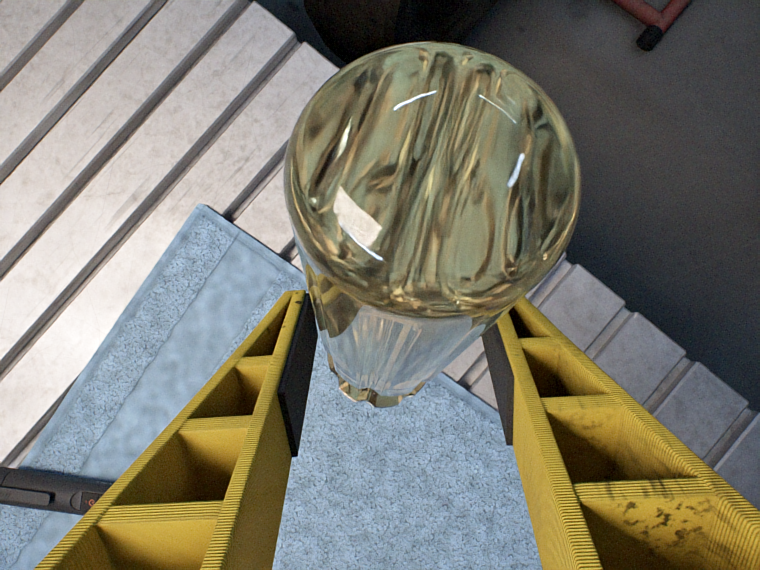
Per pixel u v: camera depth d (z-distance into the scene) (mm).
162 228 406
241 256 397
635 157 1143
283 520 377
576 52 1172
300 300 107
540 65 1174
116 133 416
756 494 365
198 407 81
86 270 410
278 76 413
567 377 85
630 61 1164
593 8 1179
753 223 1117
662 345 378
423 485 374
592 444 76
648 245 1124
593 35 1174
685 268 1116
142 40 422
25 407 399
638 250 1124
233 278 395
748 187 1124
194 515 64
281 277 394
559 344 86
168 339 394
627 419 72
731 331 1099
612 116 1154
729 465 368
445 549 369
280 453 83
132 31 429
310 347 106
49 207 413
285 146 409
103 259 419
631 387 376
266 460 75
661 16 1135
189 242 400
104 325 402
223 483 81
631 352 379
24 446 406
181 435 77
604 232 1132
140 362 393
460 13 1054
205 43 424
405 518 373
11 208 415
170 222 406
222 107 413
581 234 1134
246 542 65
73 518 385
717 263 1113
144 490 71
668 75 1156
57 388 399
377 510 374
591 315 383
